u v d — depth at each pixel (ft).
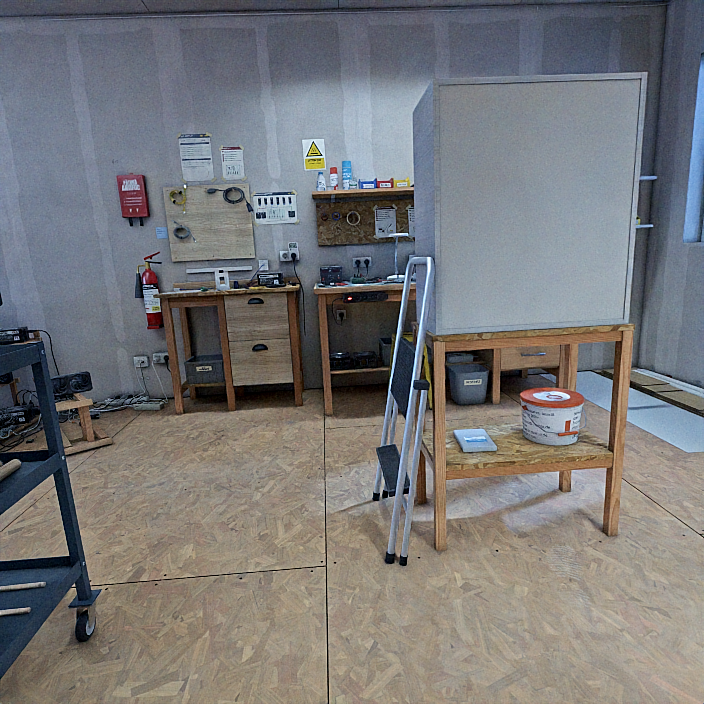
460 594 4.419
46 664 3.865
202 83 10.148
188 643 4.007
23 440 9.086
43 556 5.347
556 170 4.377
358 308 11.383
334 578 4.730
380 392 11.149
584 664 3.612
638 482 6.326
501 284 4.569
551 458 4.947
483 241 4.471
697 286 10.051
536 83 4.208
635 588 4.381
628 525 5.369
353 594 4.491
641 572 4.591
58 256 10.695
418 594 4.447
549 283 4.597
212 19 9.908
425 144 4.563
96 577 4.933
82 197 10.469
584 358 12.023
